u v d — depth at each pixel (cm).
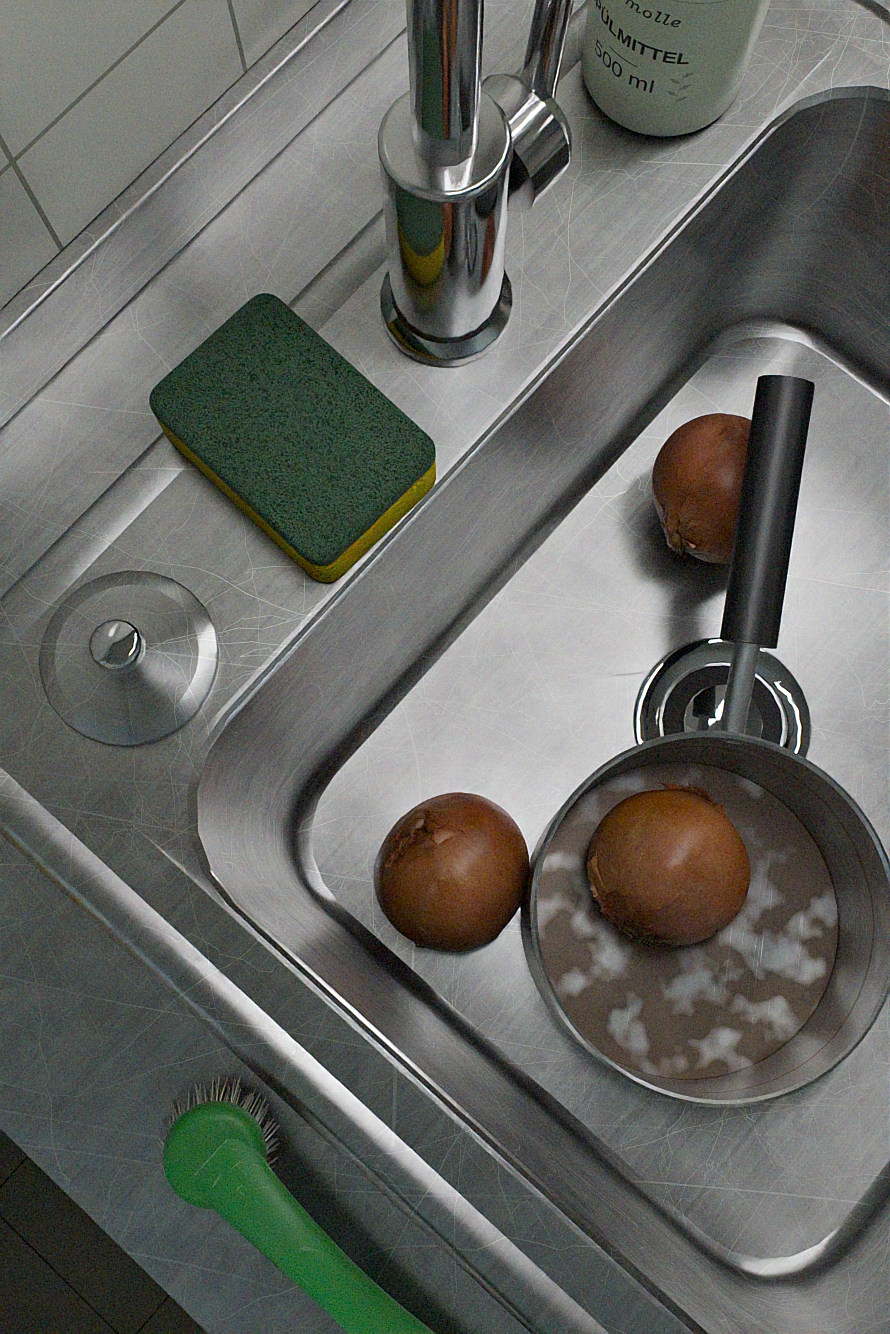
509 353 51.0
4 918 46.5
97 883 46.4
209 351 47.5
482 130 40.6
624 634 66.2
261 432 46.8
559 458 61.0
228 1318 43.7
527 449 55.7
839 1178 60.6
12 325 46.7
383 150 40.5
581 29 53.9
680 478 61.4
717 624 66.3
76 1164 44.7
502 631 66.3
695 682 65.7
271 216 52.5
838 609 66.5
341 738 63.4
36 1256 127.8
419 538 51.8
